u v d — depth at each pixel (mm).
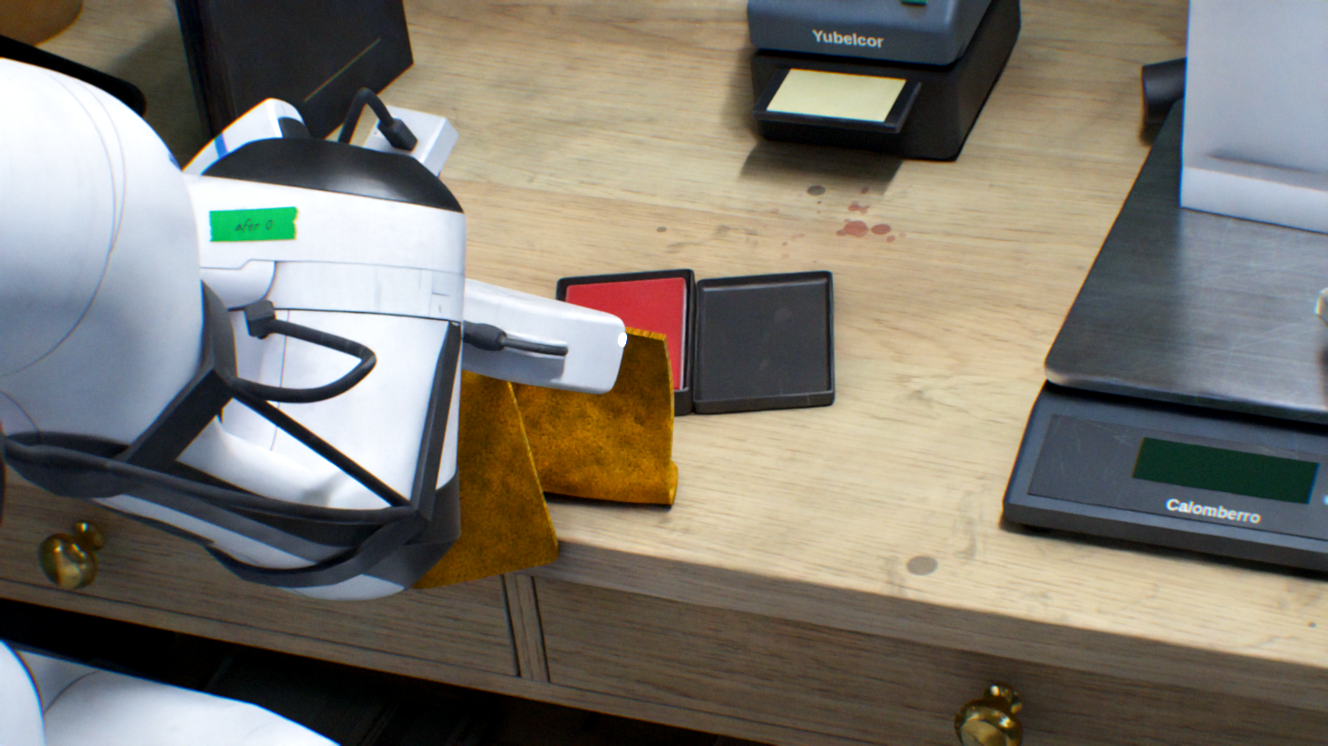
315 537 1357
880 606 1654
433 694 2473
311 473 1360
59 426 1234
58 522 1899
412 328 1397
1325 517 1616
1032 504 1657
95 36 2158
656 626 1772
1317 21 1692
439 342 1408
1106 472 1657
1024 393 1761
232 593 1879
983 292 1836
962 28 1909
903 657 1721
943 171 1934
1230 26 1711
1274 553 1618
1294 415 1642
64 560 1866
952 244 1875
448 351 1411
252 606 1879
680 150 1979
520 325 1544
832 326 1810
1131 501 1645
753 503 1712
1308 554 1611
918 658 1717
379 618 1846
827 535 1685
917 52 1908
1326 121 1719
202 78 1943
